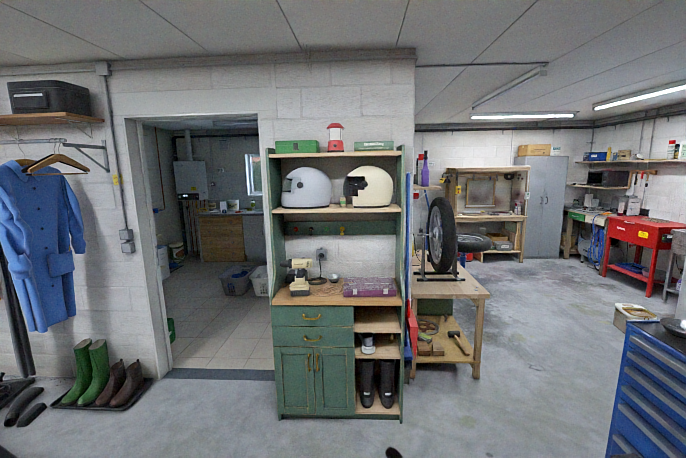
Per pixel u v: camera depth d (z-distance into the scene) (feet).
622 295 12.985
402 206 6.202
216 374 8.498
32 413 6.971
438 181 19.158
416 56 6.525
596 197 18.037
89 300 7.986
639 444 4.428
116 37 5.710
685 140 12.487
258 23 5.317
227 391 7.838
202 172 19.286
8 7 4.538
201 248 18.717
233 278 13.432
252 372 8.561
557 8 4.951
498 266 17.061
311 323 6.358
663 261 13.969
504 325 10.797
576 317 11.229
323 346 6.437
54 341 8.262
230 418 6.977
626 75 8.814
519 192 17.582
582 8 4.954
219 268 17.657
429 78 8.907
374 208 6.316
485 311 11.864
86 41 5.853
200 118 7.398
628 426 4.620
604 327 10.493
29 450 6.186
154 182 17.640
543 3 4.792
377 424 6.747
